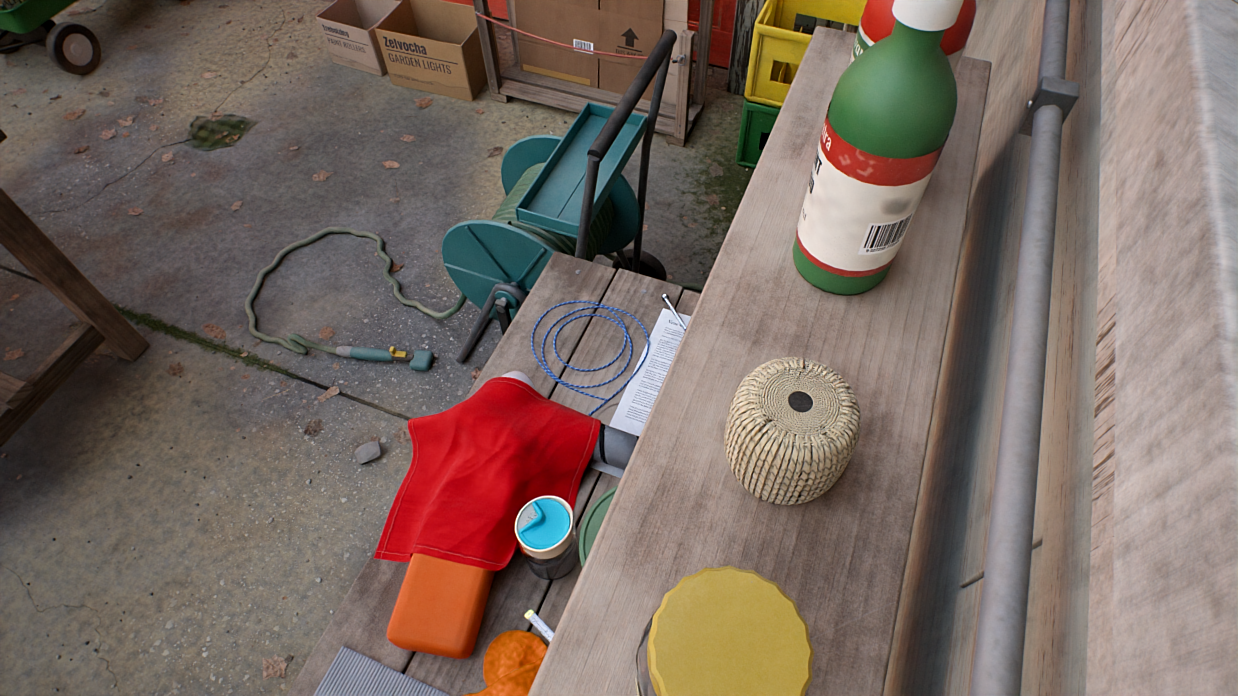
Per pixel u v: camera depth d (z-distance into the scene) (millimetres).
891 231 477
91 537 1801
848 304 530
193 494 1867
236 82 2893
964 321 665
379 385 2055
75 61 2876
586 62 2692
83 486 1881
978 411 546
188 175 2575
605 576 417
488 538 874
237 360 2109
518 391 981
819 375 410
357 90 2852
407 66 2767
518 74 2811
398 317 2195
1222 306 152
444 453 969
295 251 2356
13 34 2911
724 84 2850
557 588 889
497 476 920
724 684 279
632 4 2467
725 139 2660
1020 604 282
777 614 294
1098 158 440
